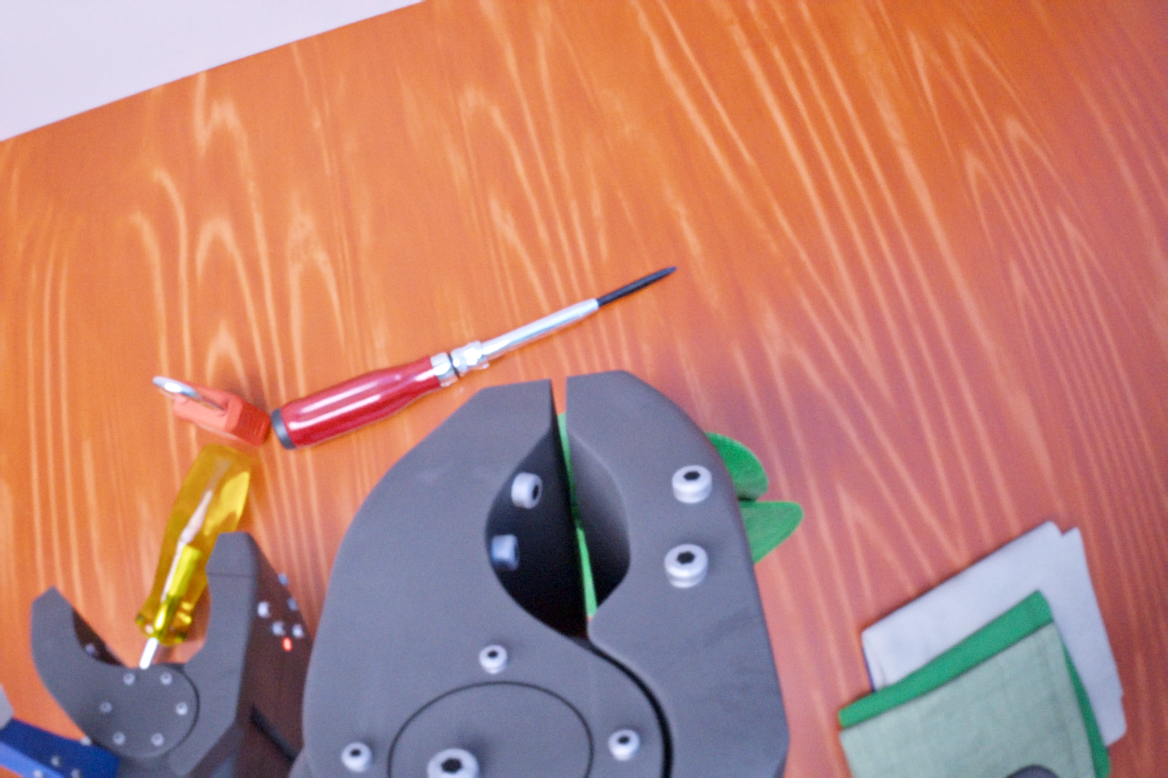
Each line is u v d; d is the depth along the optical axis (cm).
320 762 9.4
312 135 58.0
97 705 26.5
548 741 9.3
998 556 35.0
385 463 46.2
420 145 55.9
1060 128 46.7
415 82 58.3
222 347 51.6
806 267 46.7
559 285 49.4
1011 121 47.8
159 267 55.4
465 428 16.9
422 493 14.6
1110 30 48.9
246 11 58.9
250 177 57.4
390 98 58.1
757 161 50.5
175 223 56.8
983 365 41.4
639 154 52.4
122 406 50.9
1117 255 42.0
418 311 50.4
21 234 59.2
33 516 48.1
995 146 47.3
